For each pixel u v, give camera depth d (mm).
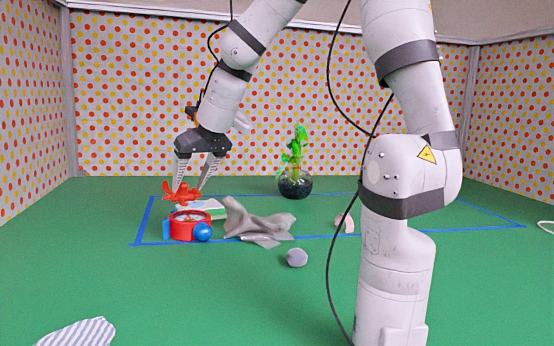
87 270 745
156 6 1521
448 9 1791
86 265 766
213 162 833
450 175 418
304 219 1127
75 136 1483
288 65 1627
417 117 471
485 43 1725
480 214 1259
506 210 1322
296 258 792
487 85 1752
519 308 680
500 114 1677
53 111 1316
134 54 1478
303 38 1617
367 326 468
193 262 808
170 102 1549
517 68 1586
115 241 894
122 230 966
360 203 1327
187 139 742
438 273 809
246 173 1689
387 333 445
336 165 1782
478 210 1306
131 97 1510
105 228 973
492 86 1722
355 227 1078
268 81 1623
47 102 1260
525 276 811
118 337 549
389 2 453
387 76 484
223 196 1331
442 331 602
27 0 1100
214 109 707
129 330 567
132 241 900
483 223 1165
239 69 657
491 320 638
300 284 736
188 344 543
